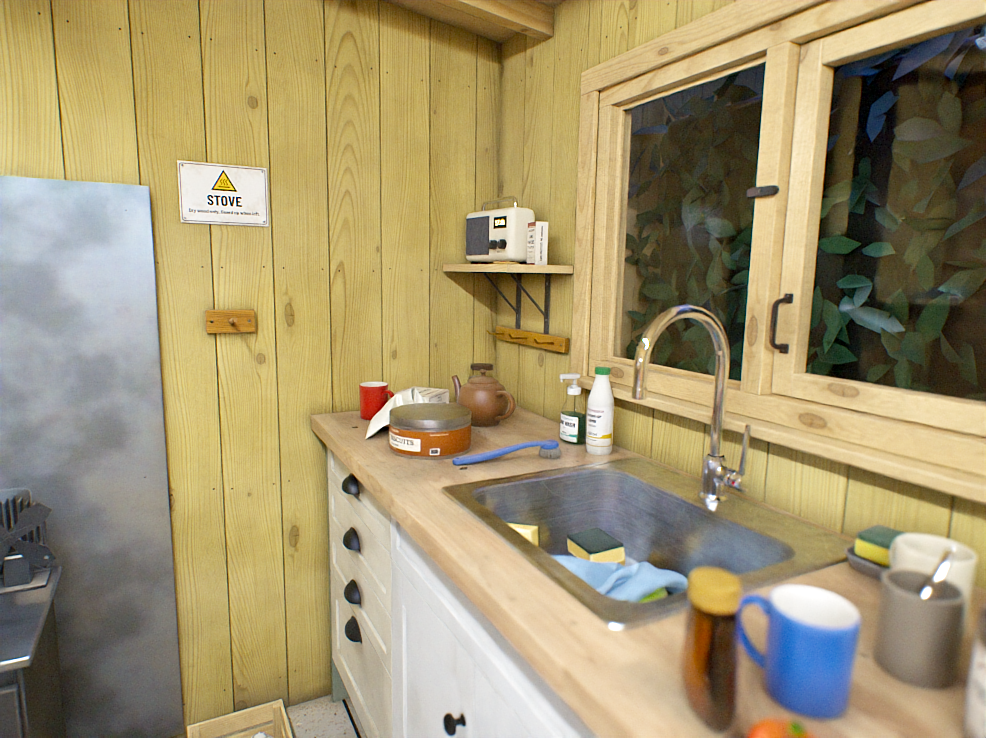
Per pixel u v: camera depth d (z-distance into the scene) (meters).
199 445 1.662
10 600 1.258
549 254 1.728
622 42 1.415
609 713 0.592
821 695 0.577
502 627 0.780
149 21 1.478
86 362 1.488
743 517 1.067
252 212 1.638
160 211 1.544
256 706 1.726
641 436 1.432
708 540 1.102
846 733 0.568
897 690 0.629
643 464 1.355
